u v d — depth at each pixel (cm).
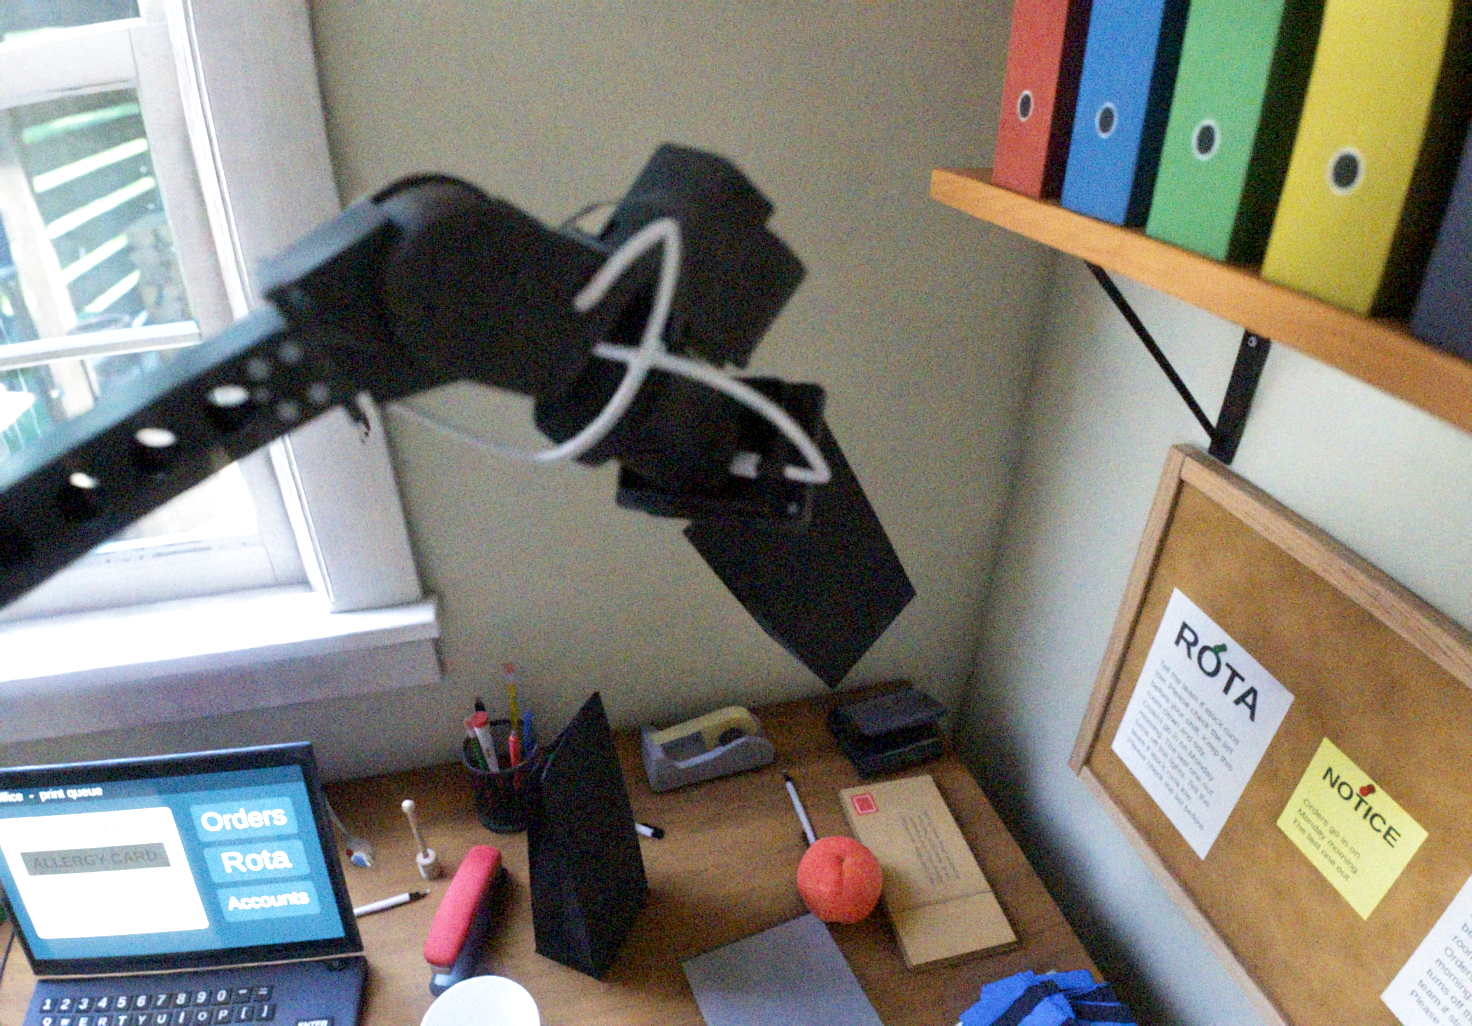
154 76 60.1
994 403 93.1
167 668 76.1
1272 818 64.9
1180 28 36.5
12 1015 66.7
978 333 87.8
